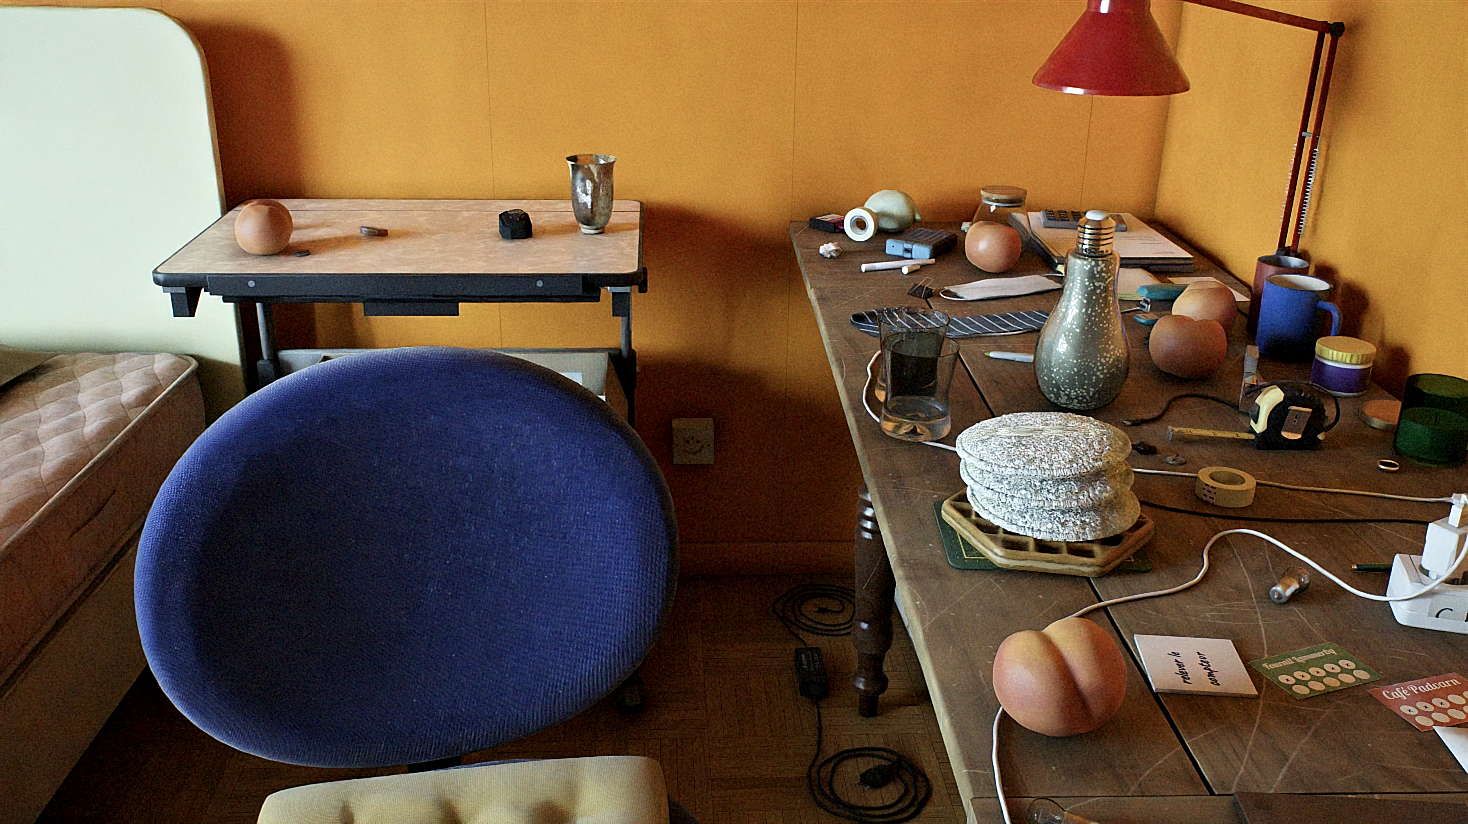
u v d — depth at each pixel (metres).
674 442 2.464
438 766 1.404
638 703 2.135
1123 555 1.158
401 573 1.236
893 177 2.345
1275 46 1.928
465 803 1.190
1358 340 1.589
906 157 2.333
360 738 1.263
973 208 2.375
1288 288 1.650
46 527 1.707
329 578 1.210
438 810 1.177
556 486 1.241
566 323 2.408
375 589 1.230
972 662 1.016
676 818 1.249
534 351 2.311
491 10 2.198
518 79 2.242
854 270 2.042
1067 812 0.826
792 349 2.454
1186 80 1.565
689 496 2.554
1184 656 1.022
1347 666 1.018
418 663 1.267
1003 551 1.145
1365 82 1.685
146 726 2.119
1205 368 1.584
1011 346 1.717
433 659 1.271
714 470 2.537
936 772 2.044
